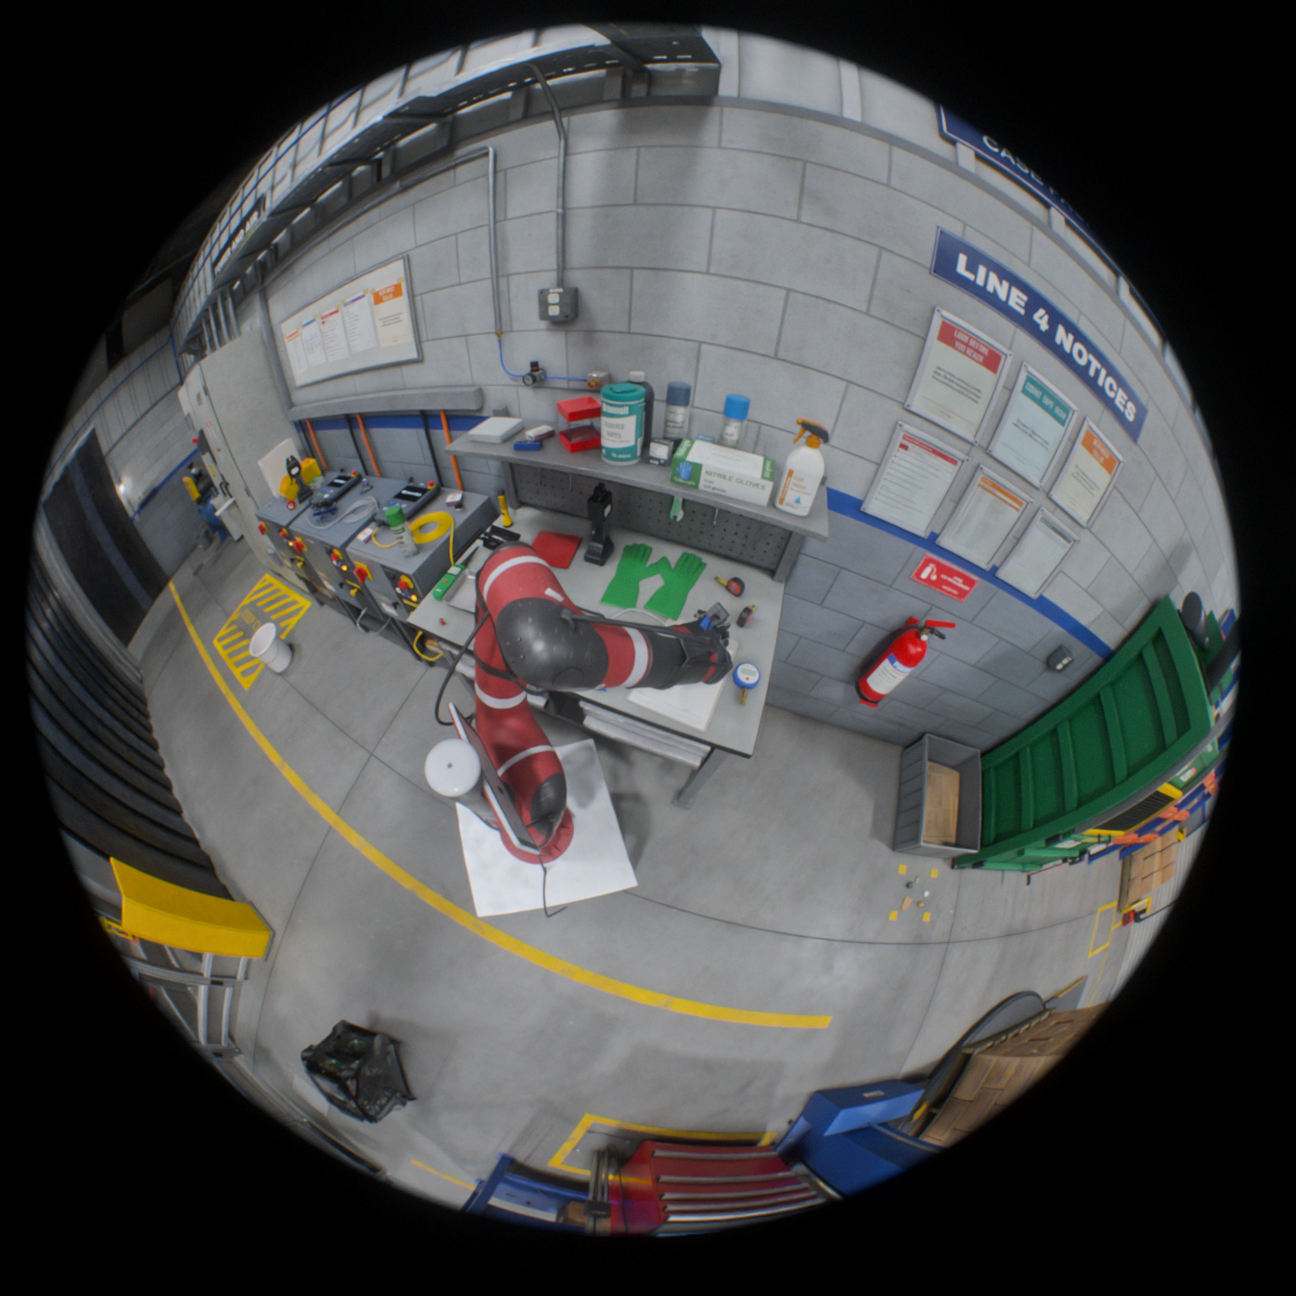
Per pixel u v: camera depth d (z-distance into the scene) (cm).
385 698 189.7
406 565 120.1
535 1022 97.8
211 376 78.3
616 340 88.5
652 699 100.2
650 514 129.8
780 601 123.7
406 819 150.9
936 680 135.5
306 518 141.6
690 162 39.0
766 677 105.7
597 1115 63.0
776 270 58.8
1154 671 37.0
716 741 93.8
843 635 141.3
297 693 184.2
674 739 103.7
